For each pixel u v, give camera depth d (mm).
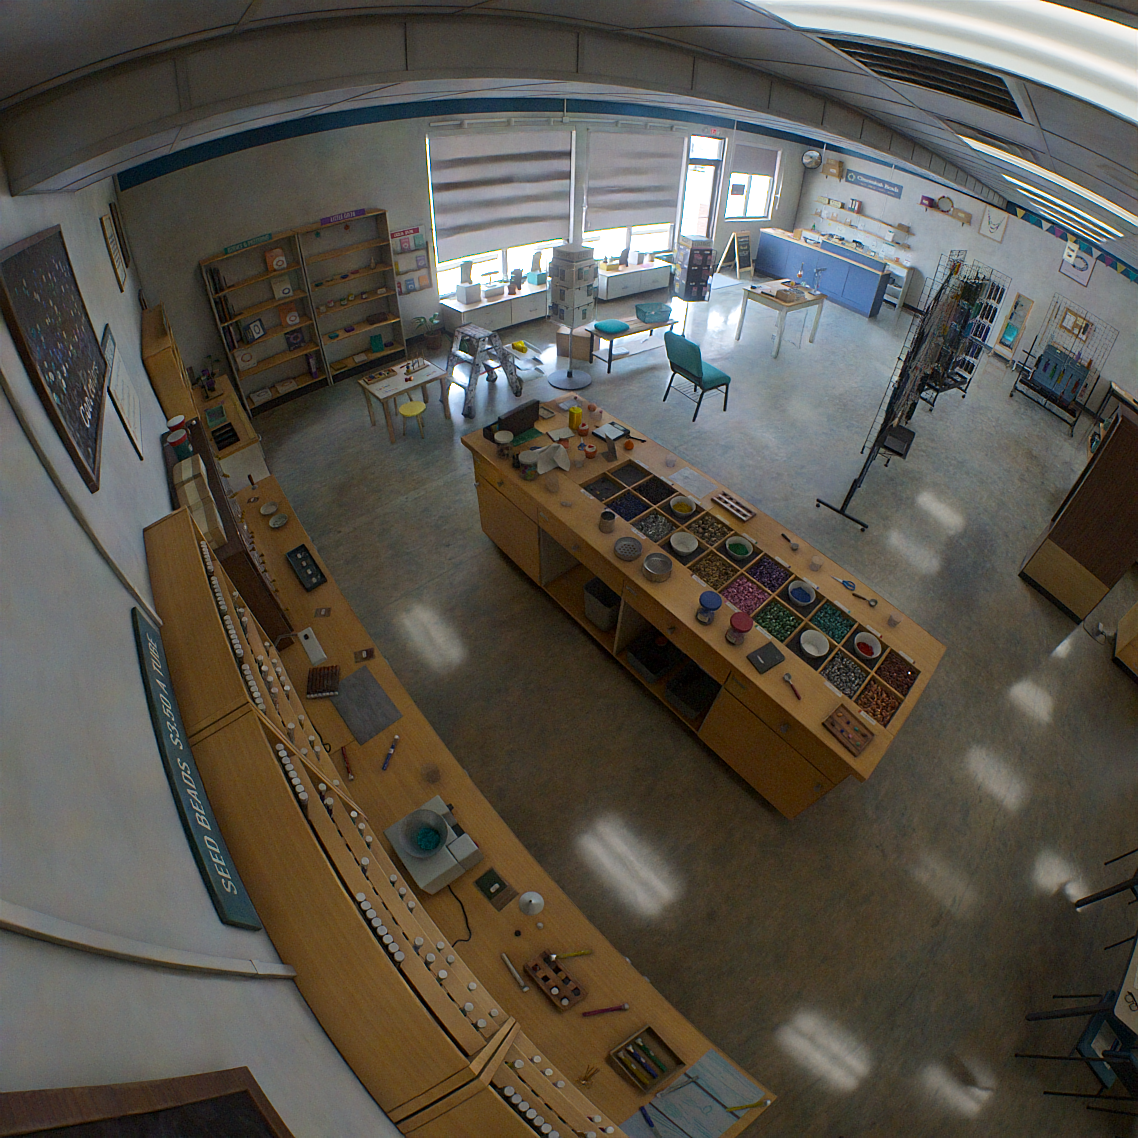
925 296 8370
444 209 5272
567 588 3337
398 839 1398
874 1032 1589
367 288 5265
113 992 216
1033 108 664
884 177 7584
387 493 4123
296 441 4658
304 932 586
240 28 615
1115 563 2814
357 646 2073
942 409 5704
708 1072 1042
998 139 1290
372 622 3245
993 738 2664
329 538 3756
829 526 4004
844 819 2408
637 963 1957
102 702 522
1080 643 3154
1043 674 2975
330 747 1669
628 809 2493
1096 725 2619
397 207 4861
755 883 2207
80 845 309
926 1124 1145
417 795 1663
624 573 2398
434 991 693
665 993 1852
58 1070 110
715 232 8403
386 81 977
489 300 6024
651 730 2804
